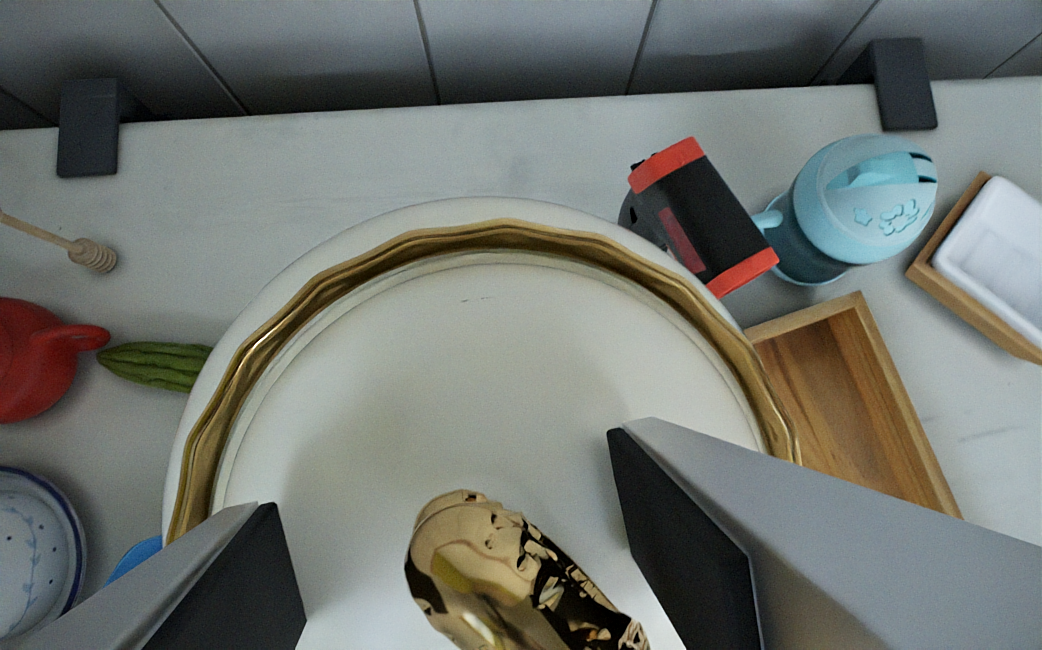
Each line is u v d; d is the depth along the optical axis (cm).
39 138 49.5
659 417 7.7
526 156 50.2
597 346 7.9
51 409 46.0
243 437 8.3
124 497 45.1
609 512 7.1
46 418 45.9
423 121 50.5
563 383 7.4
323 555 7.0
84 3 48.3
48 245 48.1
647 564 6.3
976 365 48.2
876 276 49.2
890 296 48.9
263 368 8.8
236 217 48.8
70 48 53.4
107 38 52.5
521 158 50.1
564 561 6.7
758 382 9.4
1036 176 50.9
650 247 11.2
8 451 45.5
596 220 11.2
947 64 65.5
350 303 9.0
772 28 57.5
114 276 47.8
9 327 41.7
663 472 5.6
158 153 49.5
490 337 7.7
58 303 47.4
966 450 47.0
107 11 49.4
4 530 39.3
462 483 6.9
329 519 7.0
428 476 6.9
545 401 7.3
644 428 6.7
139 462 45.6
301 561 7.1
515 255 9.3
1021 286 46.8
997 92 52.1
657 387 7.9
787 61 63.0
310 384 7.8
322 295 8.8
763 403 9.5
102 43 53.1
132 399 46.3
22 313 42.4
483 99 66.2
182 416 10.2
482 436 7.1
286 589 6.6
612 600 6.9
